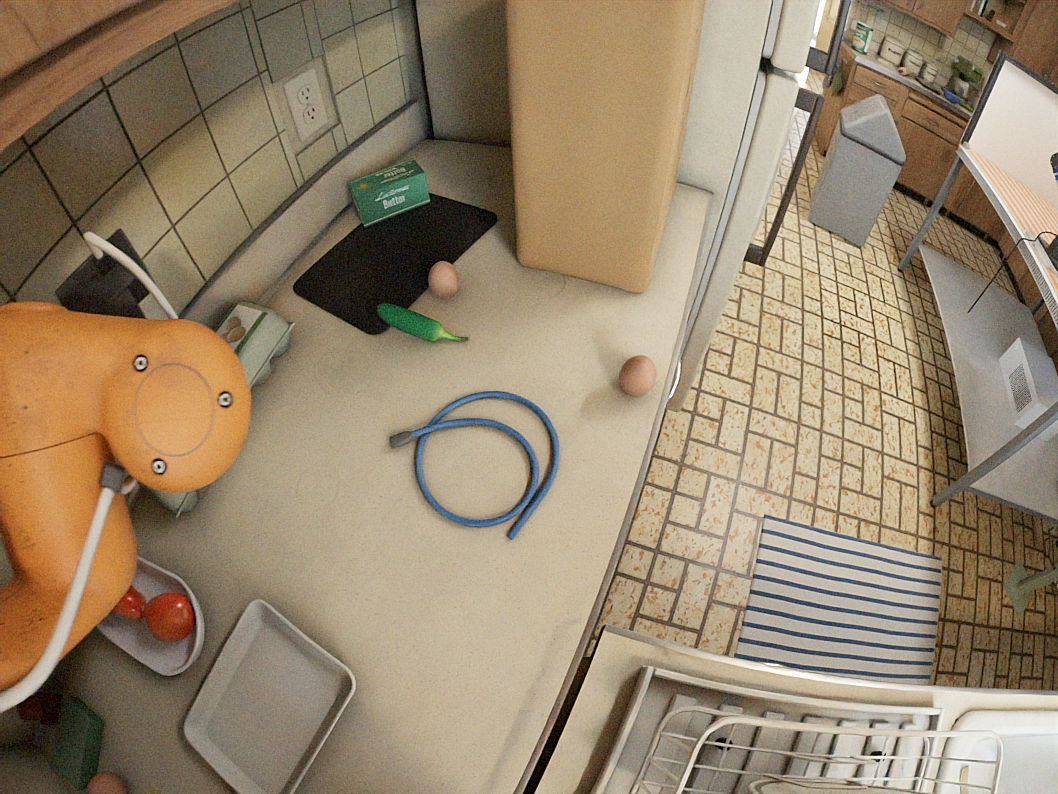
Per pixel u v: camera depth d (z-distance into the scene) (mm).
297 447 513
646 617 1224
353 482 491
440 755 337
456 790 316
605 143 464
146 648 348
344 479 492
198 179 450
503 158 843
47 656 69
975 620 1057
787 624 1174
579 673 463
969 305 1630
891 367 1695
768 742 321
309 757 313
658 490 1438
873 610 1158
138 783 250
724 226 863
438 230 712
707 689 366
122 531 138
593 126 451
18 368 90
